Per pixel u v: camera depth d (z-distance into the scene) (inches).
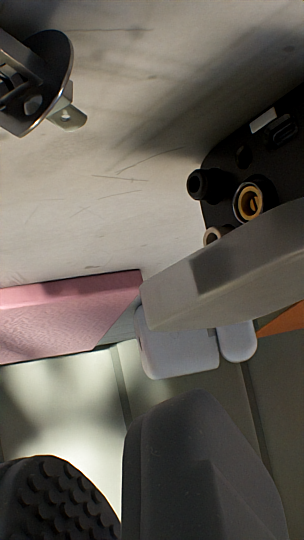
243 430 19.41
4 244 9.23
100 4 4.64
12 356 15.78
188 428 3.32
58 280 11.56
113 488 18.20
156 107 6.38
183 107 6.49
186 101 6.38
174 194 8.79
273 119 6.74
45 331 13.69
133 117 6.48
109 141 6.88
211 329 14.79
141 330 14.56
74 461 18.23
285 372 20.20
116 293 11.78
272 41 5.59
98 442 18.52
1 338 13.46
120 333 18.04
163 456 3.19
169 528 2.80
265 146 6.85
